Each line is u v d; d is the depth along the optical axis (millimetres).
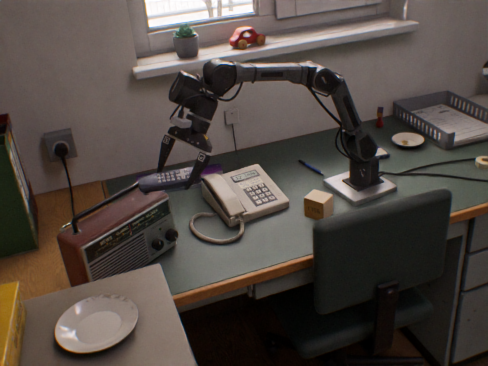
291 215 1513
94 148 1742
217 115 1849
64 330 925
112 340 898
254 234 1442
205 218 1531
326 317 1537
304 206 1488
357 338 1494
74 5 1539
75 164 1742
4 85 1563
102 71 1646
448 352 1791
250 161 1832
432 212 1307
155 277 1056
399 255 1333
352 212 1249
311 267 1376
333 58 1916
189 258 1368
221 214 1512
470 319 1727
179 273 1317
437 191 1306
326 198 1461
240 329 2152
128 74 1679
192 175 1274
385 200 1547
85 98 1663
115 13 1588
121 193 1278
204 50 1786
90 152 1743
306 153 1855
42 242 1482
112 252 1238
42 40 1548
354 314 1539
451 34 2055
